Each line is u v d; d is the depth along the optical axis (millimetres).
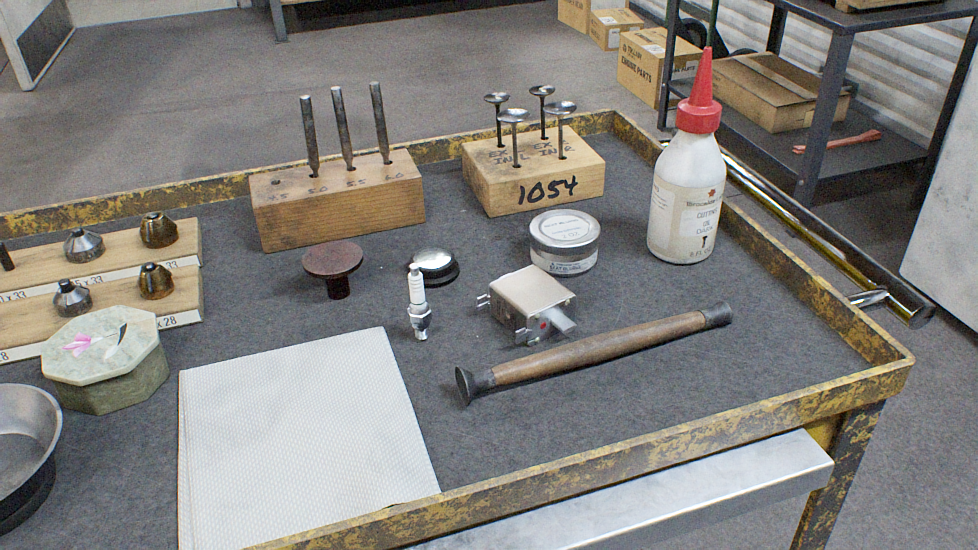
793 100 2200
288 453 459
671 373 516
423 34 3650
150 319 525
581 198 709
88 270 611
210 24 3919
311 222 649
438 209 707
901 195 2256
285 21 3909
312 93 3074
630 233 662
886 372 476
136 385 500
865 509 1352
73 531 425
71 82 3292
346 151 658
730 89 2365
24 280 602
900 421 1521
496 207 684
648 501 447
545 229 612
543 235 603
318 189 643
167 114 2951
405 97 3004
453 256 614
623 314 570
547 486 429
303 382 511
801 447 476
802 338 541
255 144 2695
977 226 1611
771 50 2654
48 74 3390
